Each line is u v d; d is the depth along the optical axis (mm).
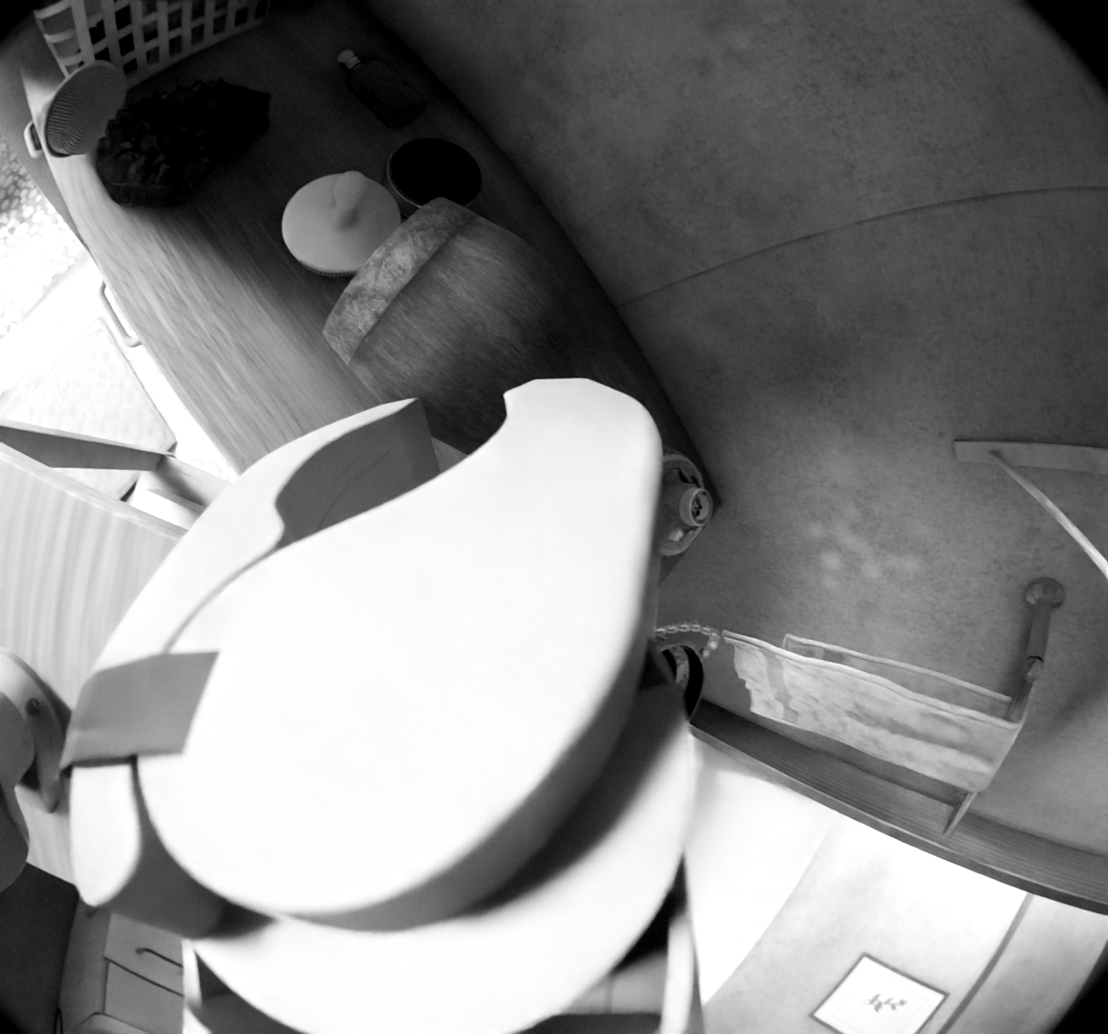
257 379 253
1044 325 115
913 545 305
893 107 104
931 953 609
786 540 445
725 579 598
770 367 315
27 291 491
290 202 222
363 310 191
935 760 301
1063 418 132
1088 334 89
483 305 194
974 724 237
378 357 207
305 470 72
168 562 51
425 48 242
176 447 806
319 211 232
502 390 216
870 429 277
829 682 401
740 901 965
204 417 238
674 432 435
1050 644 204
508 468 56
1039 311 113
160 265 200
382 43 232
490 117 287
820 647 416
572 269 359
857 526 350
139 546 197
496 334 200
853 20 74
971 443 205
